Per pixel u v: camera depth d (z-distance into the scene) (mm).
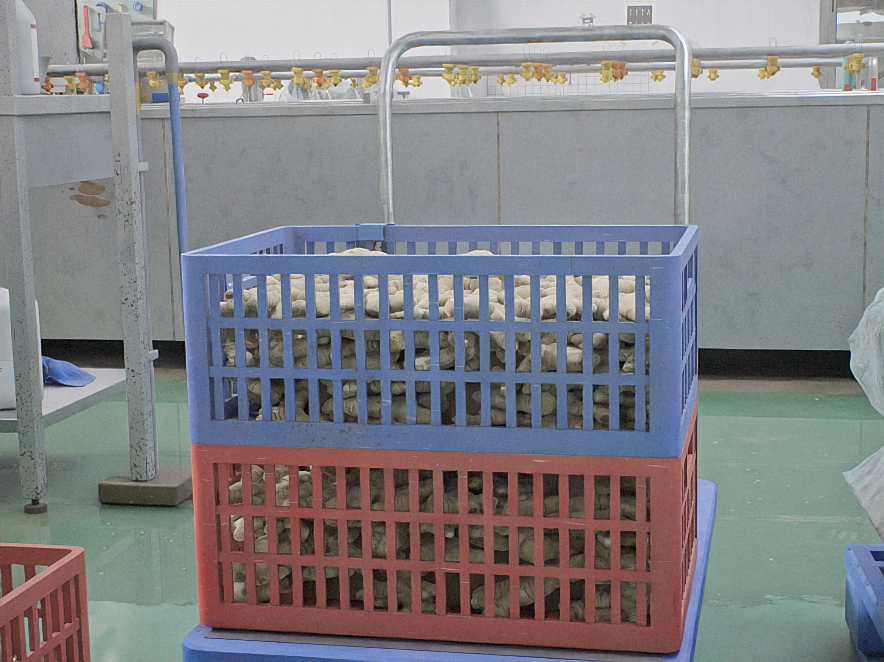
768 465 3440
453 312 1786
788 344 4358
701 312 4396
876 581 2160
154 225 4714
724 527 2964
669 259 1704
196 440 1861
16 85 3048
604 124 4370
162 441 3812
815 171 4266
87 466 3570
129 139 3104
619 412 1807
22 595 1631
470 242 2147
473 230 2141
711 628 2413
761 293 4351
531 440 1769
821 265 4303
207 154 4641
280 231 2171
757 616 2464
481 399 1777
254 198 4631
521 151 4434
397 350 1814
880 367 2056
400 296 1815
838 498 3155
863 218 4258
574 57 4782
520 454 1774
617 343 1733
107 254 4763
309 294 1802
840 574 2666
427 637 1835
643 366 1730
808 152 4262
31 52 3168
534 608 1910
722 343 4398
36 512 3171
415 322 1779
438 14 9740
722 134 4304
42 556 1792
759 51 4660
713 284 4376
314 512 1843
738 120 4289
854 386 4317
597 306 1784
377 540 1857
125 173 3116
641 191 4378
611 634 1785
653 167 4360
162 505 3200
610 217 4409
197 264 1823
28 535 3013
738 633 2389
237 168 4627
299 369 1819
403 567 1830
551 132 4406
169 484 3191
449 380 1782
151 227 4718
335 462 1825
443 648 1821
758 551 2807
